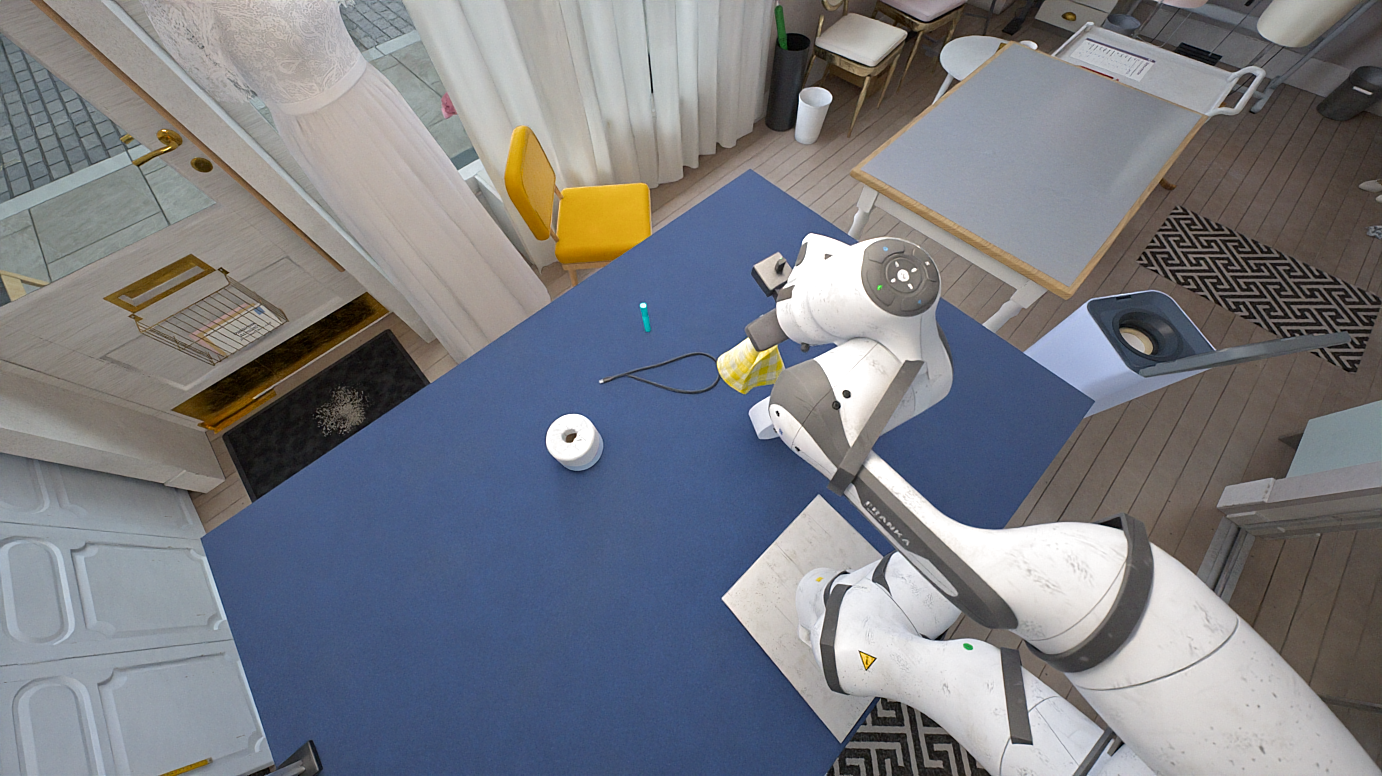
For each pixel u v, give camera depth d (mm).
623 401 1151
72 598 1214
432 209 1373
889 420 384
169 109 1093
